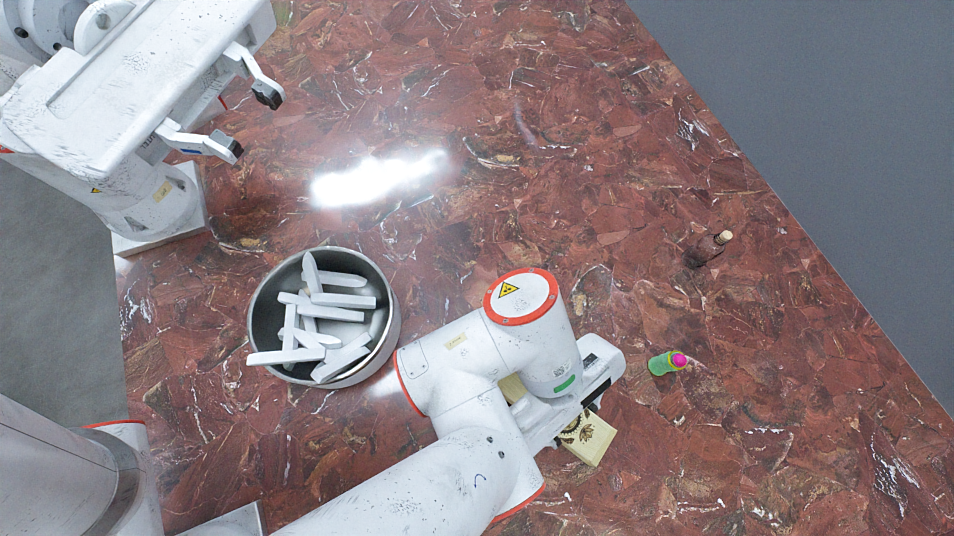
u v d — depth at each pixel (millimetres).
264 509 522
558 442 525
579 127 770
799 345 623
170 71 265
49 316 1388
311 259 561
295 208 687
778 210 713
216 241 660
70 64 251
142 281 631
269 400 571
